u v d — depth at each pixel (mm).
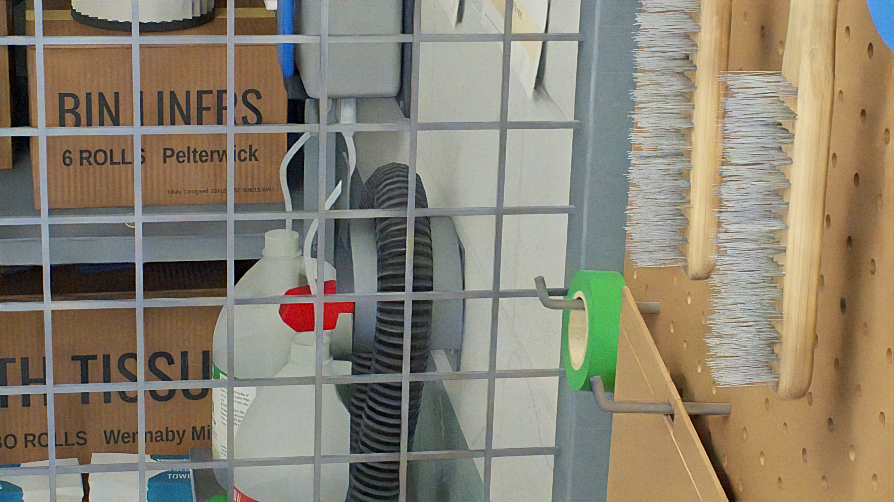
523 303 1570
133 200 2564
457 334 1810
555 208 1209
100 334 2695
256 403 2120
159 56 2510
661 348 1100
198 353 2728
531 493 1557
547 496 1502
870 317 804
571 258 1224
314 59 2027
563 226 1431
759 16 928
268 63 2538
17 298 2660
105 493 2642
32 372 2696
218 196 2583
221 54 2523
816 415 867
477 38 1167
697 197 903
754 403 948
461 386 1842
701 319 1027
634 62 1166
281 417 2089
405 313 1213
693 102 895
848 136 823
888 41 642
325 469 2083
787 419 903
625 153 1183
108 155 2539
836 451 845
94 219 1168
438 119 1930
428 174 1994
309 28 2019
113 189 2554
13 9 2778
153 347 2714
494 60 1659
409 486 2161
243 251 2500
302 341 2128
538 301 1517
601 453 1246
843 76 827
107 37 1134
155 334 2708
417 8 1152
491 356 1231
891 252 782
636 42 1162
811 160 766
